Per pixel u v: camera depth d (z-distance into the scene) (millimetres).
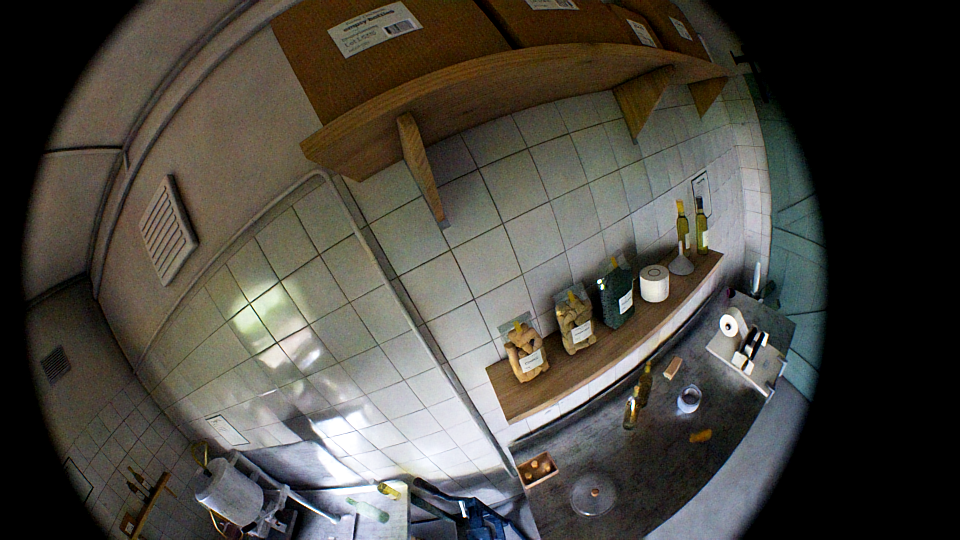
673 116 423
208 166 464
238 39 300
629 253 605
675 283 482
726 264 647
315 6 166
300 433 806
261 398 738
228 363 684
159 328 601
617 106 444
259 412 767
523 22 194
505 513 1093
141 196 444
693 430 389
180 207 470
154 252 485
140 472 395
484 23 198
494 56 197
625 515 342
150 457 537
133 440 481
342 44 202
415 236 571
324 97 230
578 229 577
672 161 490
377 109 220
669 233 584
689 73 196
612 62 206
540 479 642
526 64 202
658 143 473
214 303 603
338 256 578
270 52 365
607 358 471
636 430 583
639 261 616
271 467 926
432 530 1042
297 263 578
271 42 351
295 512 826
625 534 281
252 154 473
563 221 569
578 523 424
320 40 195
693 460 304
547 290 633
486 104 334
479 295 628
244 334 643
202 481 389
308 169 504
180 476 666
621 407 712
